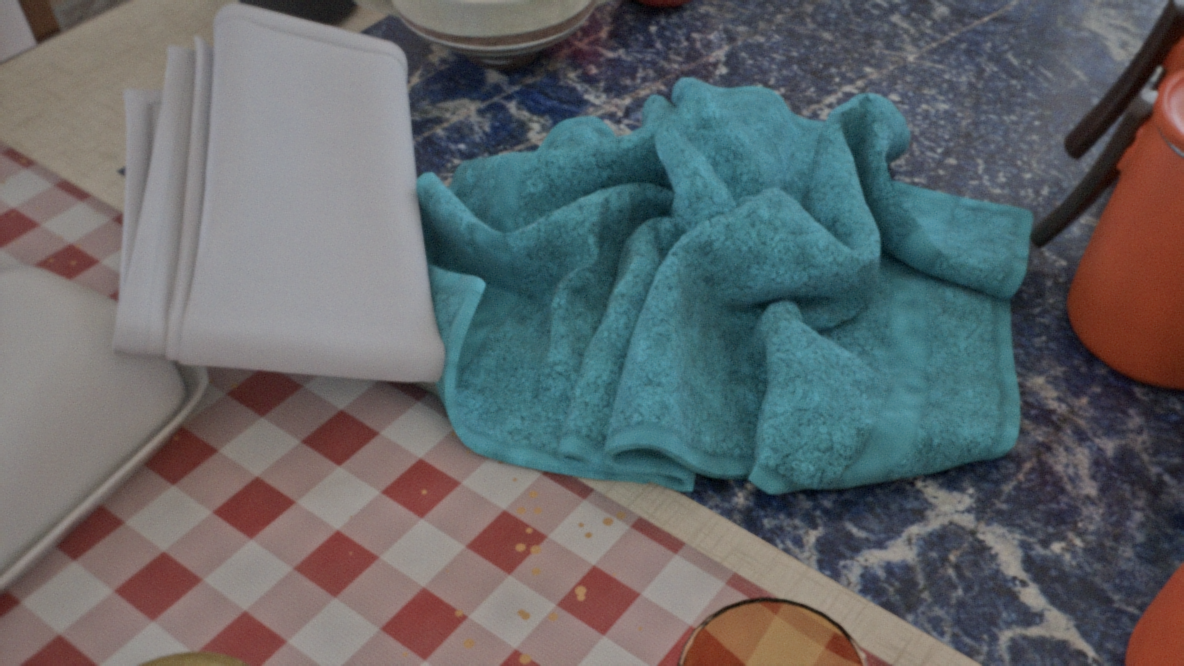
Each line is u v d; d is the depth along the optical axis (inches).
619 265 23.08
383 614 18.63
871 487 20.51
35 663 18.02
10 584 18.84
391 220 21.97
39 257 24.13
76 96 28.08
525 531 19.71
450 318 20.82
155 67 28.94
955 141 27.29
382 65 24.78
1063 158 26.89
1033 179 26.37
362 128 23.35
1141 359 21.59
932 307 23.00
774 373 20.25
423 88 28.47
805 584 19.18
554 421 21.22
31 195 25.45
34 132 27.11
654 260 22.63
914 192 25.69
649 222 23.13
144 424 20.29
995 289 23.16
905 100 28.38
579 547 19.51
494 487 20.33
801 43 30.01
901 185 25.81
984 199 25.88
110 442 19.73
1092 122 25.23
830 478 19.86
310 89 23.67
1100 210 25.65
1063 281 24.12
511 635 18.38
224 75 22.74
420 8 26.60
